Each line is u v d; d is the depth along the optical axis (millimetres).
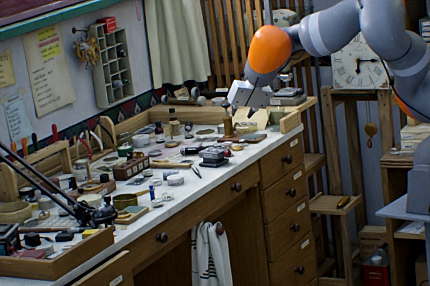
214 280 3582
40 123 3848
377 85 4471
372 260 4553
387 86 4453
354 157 4903
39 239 3150
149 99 4430
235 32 4469
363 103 5058
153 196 3407
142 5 4373
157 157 3891
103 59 4124
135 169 3705
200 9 4464
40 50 3837
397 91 3712
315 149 4867
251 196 3884
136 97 4351
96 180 3592
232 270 4009
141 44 4373
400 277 4551
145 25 4394
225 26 4485
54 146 3750
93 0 4011
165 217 3310
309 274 4197
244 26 4445
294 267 4085
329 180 4737
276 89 4239
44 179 3007
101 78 4080
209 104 4344
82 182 3708
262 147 3853
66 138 3975
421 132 4369
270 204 3909
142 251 3223
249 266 3970
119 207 3362
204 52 4515
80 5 3920
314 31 3526
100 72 4074
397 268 4520
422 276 4580
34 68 3811
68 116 3982
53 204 3480
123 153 3948
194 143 4014
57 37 3916
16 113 3736
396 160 4359
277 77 4430
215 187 3579
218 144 3910
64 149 3806
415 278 4705
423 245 4782
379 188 5141
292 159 3979
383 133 4560
